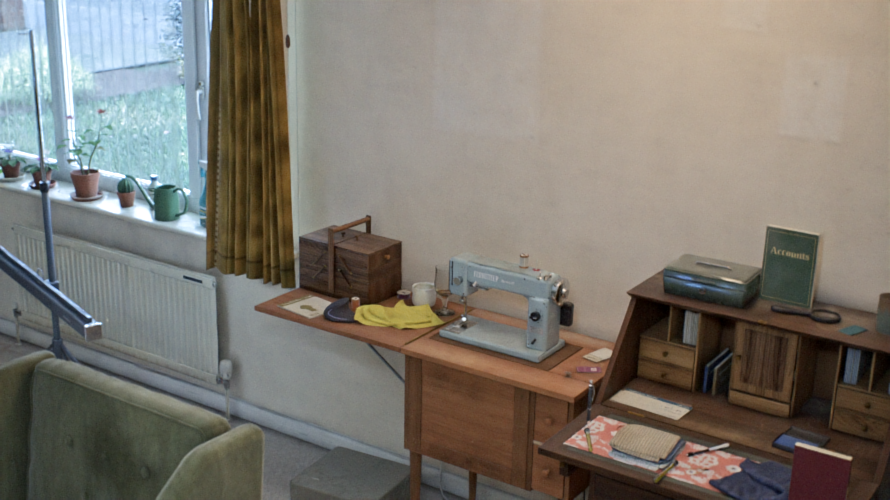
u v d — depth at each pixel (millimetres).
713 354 3583
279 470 4553
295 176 4478
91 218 5223
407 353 3758
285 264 4372
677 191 3609
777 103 3368
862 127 3251
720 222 3554
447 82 3986
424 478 4463
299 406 4771
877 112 3219
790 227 3436
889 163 3234
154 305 5037
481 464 3713
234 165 4390
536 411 3544
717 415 3354
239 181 4386
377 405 4528
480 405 3661
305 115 4376
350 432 4645
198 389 5075
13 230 5467
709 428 3275
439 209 4134
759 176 3451
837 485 2754
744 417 3345
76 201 5151
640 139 3636
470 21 3876
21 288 5549
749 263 3534
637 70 3586
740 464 3055
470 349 3765
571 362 3681
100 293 5223
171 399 2727
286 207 4310
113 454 2752
